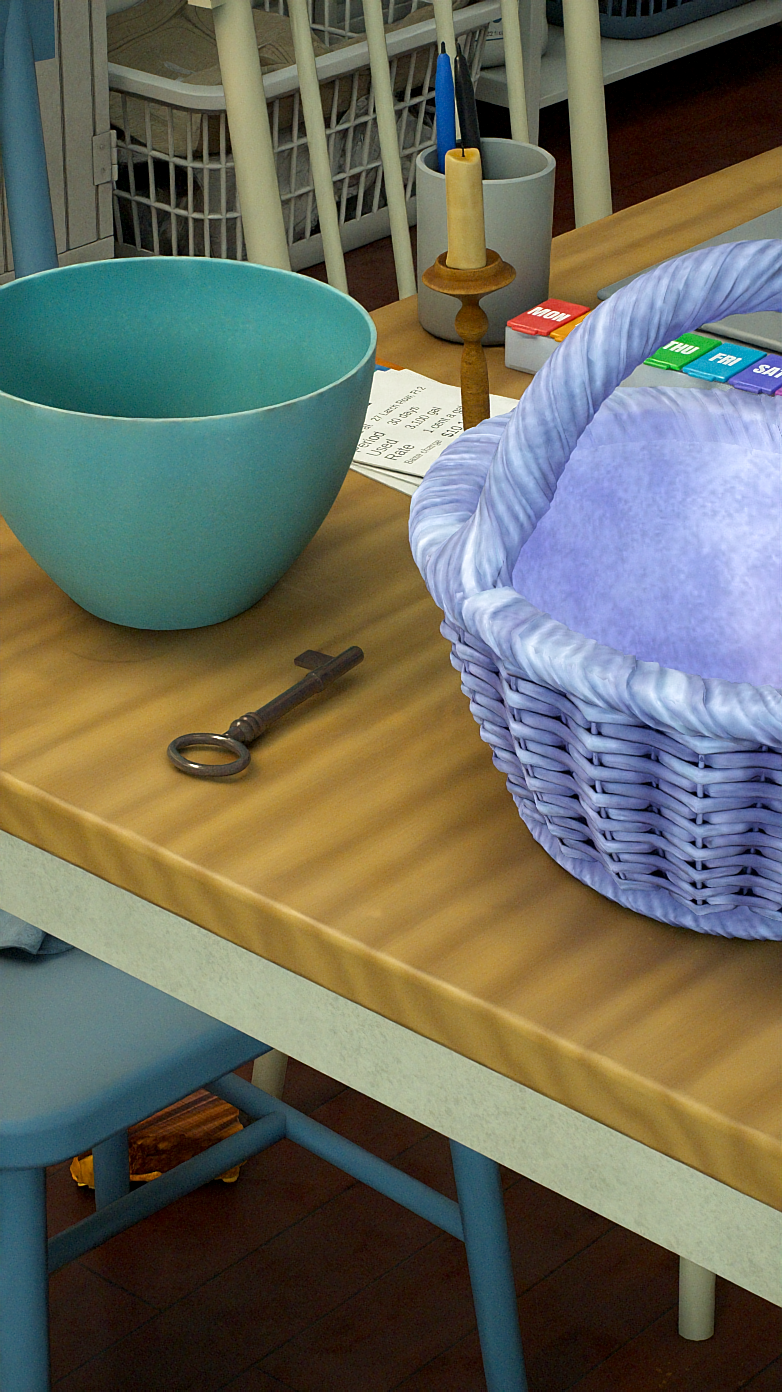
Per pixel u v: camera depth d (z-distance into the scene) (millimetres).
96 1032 1716
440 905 1251
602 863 1238
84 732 1370
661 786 1174
